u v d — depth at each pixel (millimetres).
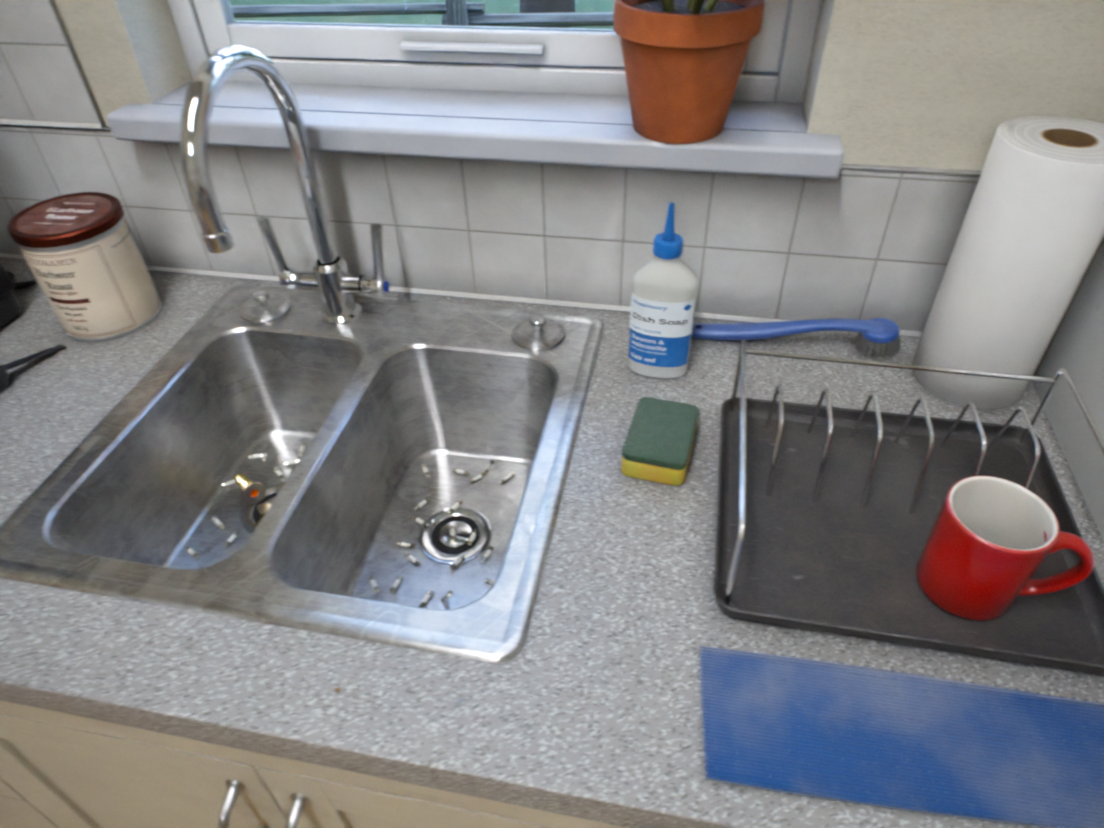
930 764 536
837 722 561
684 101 759
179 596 666
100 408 874
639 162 820
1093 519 706
